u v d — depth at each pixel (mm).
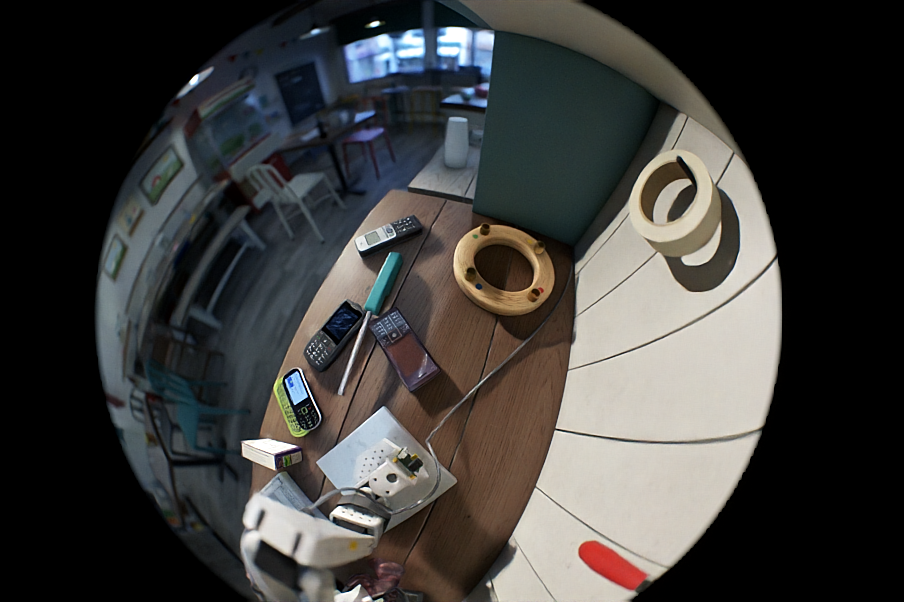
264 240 1595
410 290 366
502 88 178
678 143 63
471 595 127
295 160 2332
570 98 148
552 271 355
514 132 244
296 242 1546
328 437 270
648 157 134
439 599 127
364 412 288
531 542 152
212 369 1085
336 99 2256
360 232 424
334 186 1855
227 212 1667
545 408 288
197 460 518
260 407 1018
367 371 313
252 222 1748
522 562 130
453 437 275
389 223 432
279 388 288
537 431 274
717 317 58
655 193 113
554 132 214
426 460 250
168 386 403
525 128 229
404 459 200
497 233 388
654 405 111
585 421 210
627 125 131
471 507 229
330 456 246
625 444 126
